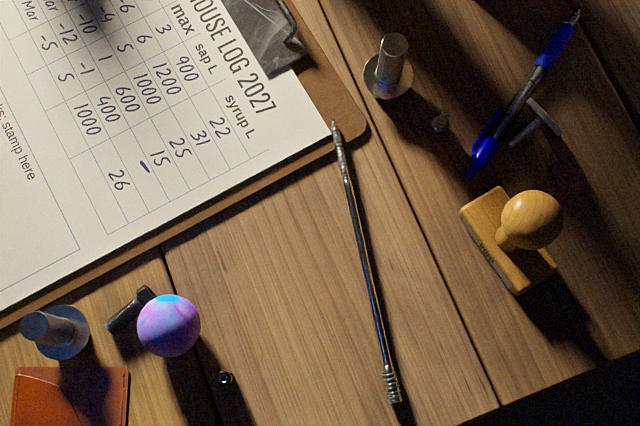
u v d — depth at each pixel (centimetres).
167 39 46.7
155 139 44.9
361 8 47.7
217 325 42.5
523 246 37.2
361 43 47.1
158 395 41.5
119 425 40.9
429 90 46.1
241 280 43.1
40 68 46.3
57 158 44.7
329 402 41.2
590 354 41.8
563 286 42.8
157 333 38.9
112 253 43.3
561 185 44.4
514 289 41.4
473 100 45.9
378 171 44.8
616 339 42.0
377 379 41.5
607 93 45.9
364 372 41.6
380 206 44.2
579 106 45.7
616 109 45.7
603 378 115.0
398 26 47.3
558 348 41.9
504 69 46.5
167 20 47.1
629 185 44.3
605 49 46.7
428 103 45.9
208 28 46.9
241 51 46.4
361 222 44.0
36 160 44.7
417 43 47.0
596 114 45.6
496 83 46.2
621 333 42.0
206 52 46.4
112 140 44.9
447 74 46.4
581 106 45.7
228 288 43.0
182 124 45.2
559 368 41.6
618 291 42.7
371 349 42.0
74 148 44.8
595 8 47.5
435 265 43.3
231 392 41.5
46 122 45.3
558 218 36.4
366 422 40.9
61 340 39.5
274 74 46.0
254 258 43.5
